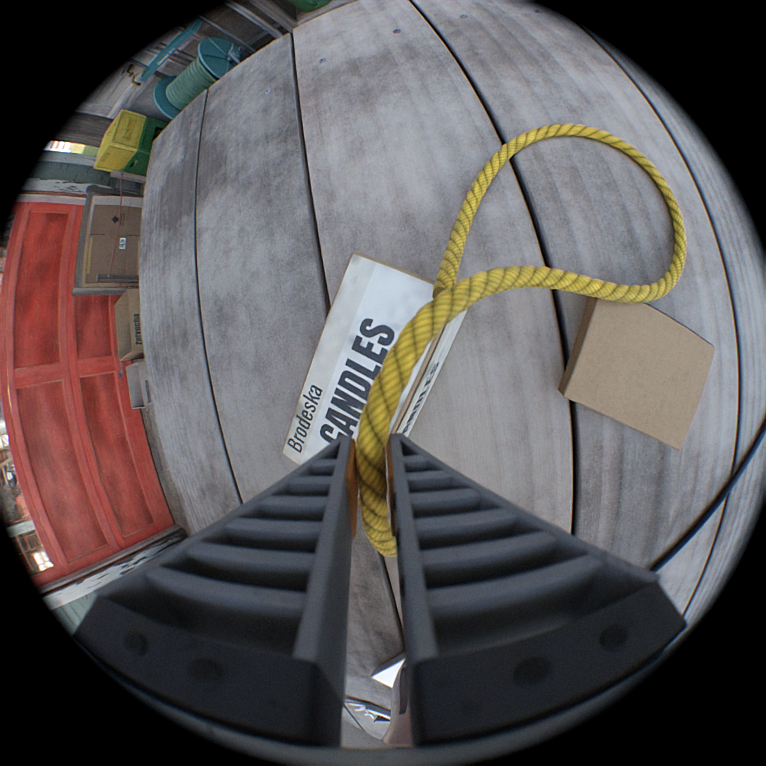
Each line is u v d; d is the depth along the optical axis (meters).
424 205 0.186
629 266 0.141
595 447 0.162
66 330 1.299
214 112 0.255
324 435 0.180
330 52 0.190
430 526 0.054
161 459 1.798
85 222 1.191
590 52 0.103
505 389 0.182
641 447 0.149
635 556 0.150
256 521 0.055
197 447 0.306
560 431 0.171
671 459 0.139
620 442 0.155
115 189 1.463
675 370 0.119
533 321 0.170
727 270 0.105
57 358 1.234
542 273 0.111
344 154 0.201
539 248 0.165
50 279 1.151
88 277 1.252
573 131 0.131
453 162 0.173
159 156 0.308
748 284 0.094
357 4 0.166
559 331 0.167
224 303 0.262
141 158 1.384
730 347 0.111
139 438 1.774
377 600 0.240
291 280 0.231
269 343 0.245
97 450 1.446
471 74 0.154
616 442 0.156
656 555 0.142
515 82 0.142
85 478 1.301
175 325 0.299
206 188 0.263
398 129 0.183
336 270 0.215
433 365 0.167
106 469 1.479
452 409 0.196
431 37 0.154
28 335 1.008
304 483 0.071
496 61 0.142
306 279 0.225
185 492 0.335
